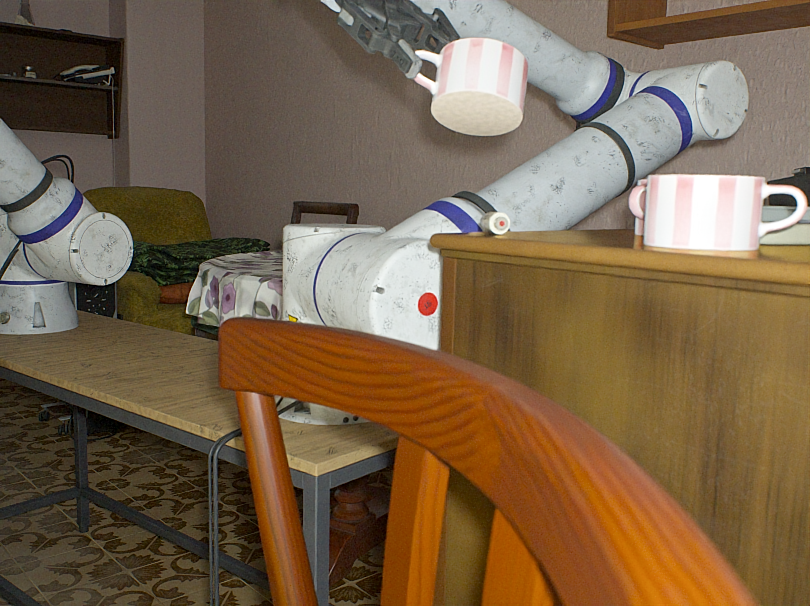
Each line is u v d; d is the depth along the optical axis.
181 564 2.032
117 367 1.478
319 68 3.510
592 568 0.286
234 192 4.147
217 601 1.082
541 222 1.093
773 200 1.080
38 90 3.964
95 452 2.863
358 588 1.933
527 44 1.230
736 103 1.236
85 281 1.682
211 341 1.750
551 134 2.592
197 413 1.192
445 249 0.808
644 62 2.320
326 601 1.025
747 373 0.580
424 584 0.533
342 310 1.021
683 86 1.220
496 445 0.413
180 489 2.535
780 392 0.563
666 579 0.235
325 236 1.132
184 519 2.307
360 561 2.074
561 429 0.367
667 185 0.664
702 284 0.602
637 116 1.181
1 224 1.763
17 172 1.544
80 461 2.165
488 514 0.790
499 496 0.410
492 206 1.055
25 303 1.783
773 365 0.565
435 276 0.987
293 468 1.014
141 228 3.718
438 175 3.000
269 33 3.788
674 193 0.659
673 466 0.631
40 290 1.798
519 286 0.737
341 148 3.435
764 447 0.575
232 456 1.092
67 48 4.031
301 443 1.064
